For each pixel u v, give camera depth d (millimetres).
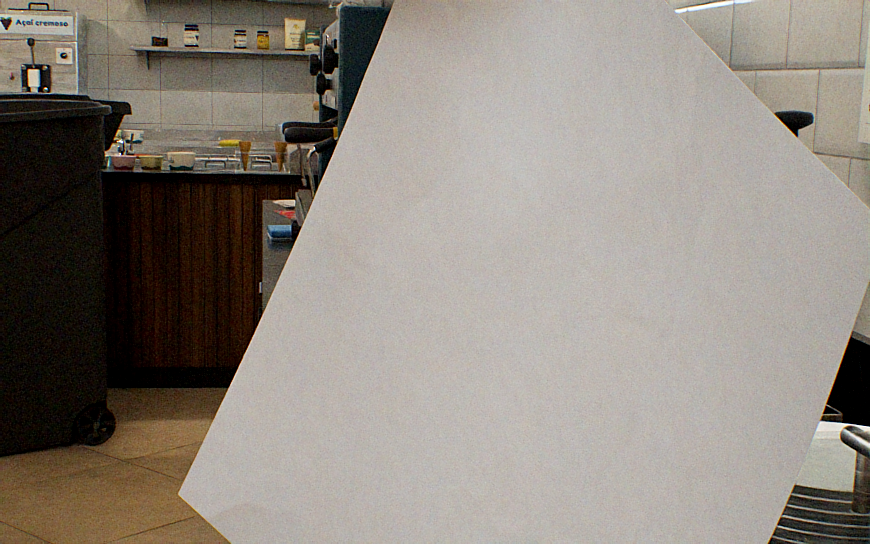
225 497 524
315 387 490
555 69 398
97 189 4244
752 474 355
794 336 320
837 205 287
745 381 347
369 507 485
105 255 5101
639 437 395
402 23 434
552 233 412
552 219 411
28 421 4276
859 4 1412
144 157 5066
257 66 7659
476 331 443
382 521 482
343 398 483
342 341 479
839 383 1404
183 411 4910
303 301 485
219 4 7568
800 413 327
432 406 460
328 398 487
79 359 4323
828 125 1489
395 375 468
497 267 433
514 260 427
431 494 466
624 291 389
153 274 5150
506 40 415
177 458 4299
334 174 464
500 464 444
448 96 434
